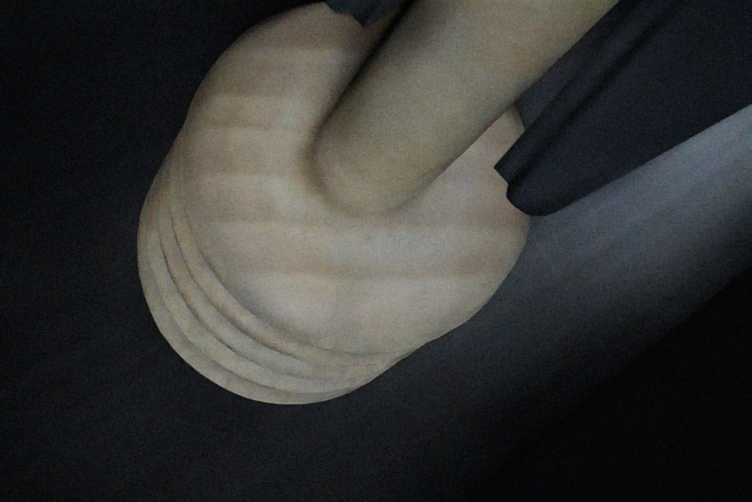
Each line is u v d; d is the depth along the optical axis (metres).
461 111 0.092
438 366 0.233
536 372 0.246
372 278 0.113
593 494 0.201
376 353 0.119
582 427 0.208
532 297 0.252
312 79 0.115
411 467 0.222
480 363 0.239
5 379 0.188
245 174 0.113
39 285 0.196
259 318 0.114
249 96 0.114
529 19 0.079
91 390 0.195
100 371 0.196
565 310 0.255
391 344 0.114
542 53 0.083
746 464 0.217
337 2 0.089
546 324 0.251
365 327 0.113
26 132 0.204
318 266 0.112
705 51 0.076
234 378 0.134
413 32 0.090
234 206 0.112
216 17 0.233
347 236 0.113
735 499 0.212
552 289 0.255
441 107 0.092
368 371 0.125
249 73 0.114
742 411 0.224
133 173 0.212
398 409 0.225
